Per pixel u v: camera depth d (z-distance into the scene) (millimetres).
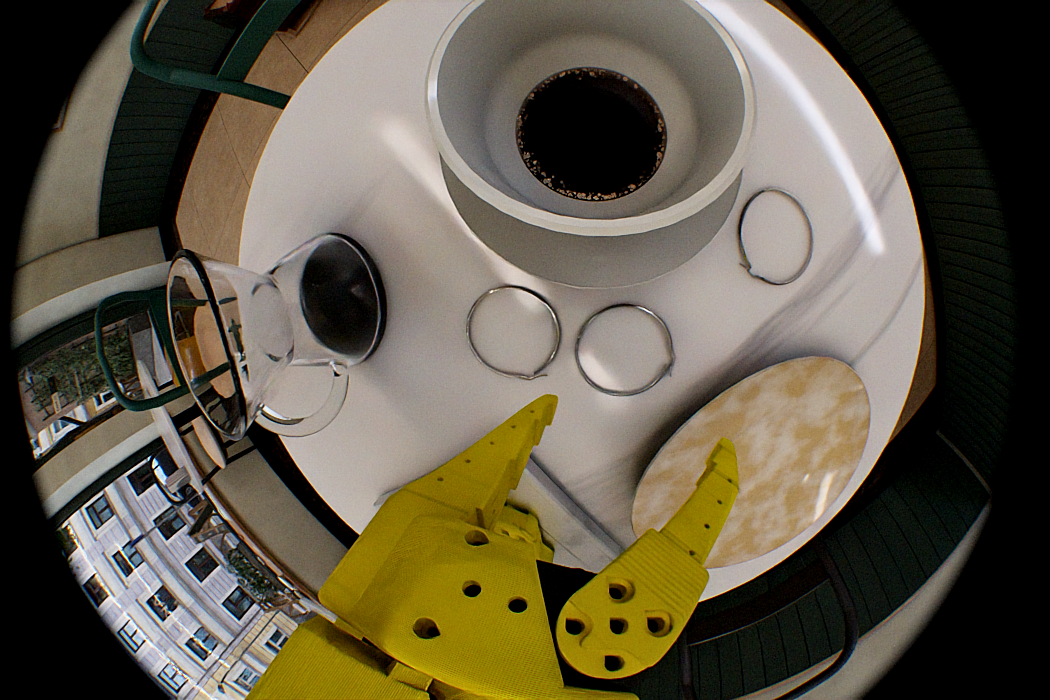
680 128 92
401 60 127
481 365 169
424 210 151
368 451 216
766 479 144
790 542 158
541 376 163
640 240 121
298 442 244
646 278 120
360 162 151
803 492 135
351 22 709
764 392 123
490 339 163
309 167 159
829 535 782
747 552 151
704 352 139
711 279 129
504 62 88
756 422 134
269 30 204
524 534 162
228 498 1139
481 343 165
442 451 195
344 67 133
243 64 221
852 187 89
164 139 866
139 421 811
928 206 303
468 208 129
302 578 1189
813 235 105
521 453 88
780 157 101
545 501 171
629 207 105
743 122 53
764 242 116
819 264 109
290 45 774
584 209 110
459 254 154
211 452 1050
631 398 155
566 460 175
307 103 145
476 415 180
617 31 74
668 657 854
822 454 126
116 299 301
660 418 154
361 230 163
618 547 185
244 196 1055
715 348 137
